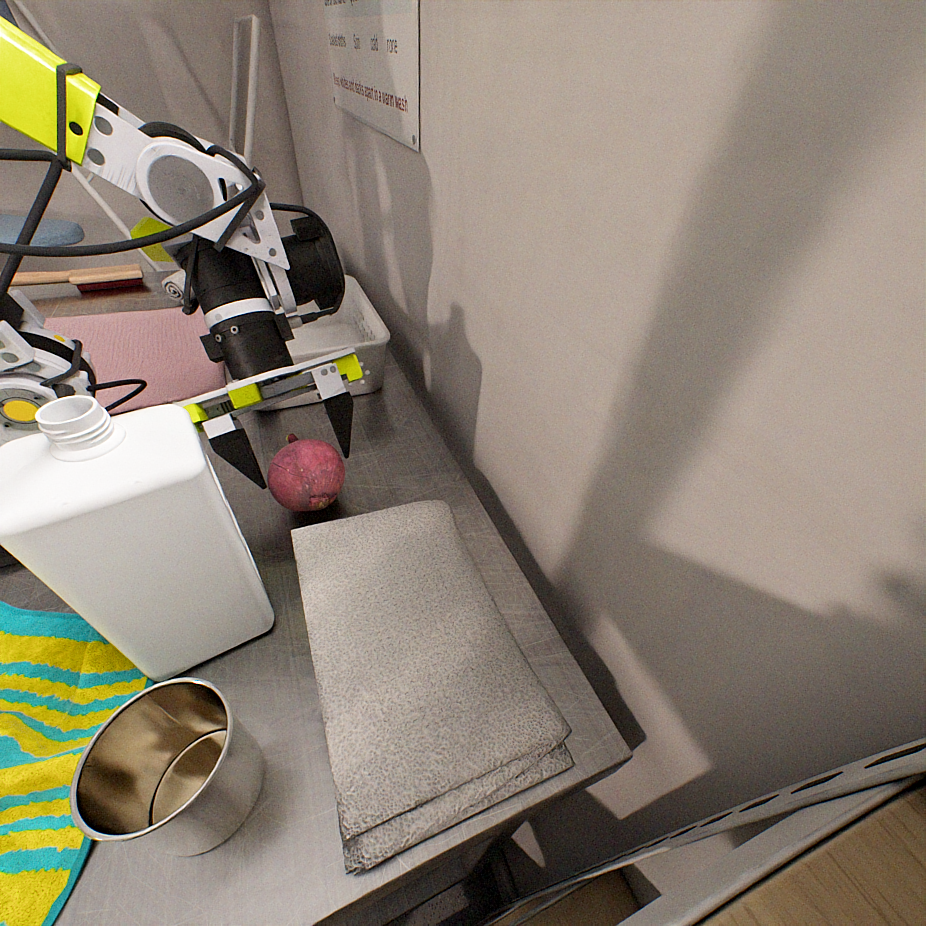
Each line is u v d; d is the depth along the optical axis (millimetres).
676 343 218
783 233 164
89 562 231
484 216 364
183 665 321
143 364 626
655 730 307
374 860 245
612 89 220
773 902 101
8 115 253
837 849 109
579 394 301
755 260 175
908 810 115
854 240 147
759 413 187
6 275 274
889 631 163
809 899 102
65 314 731
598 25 221
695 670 257
